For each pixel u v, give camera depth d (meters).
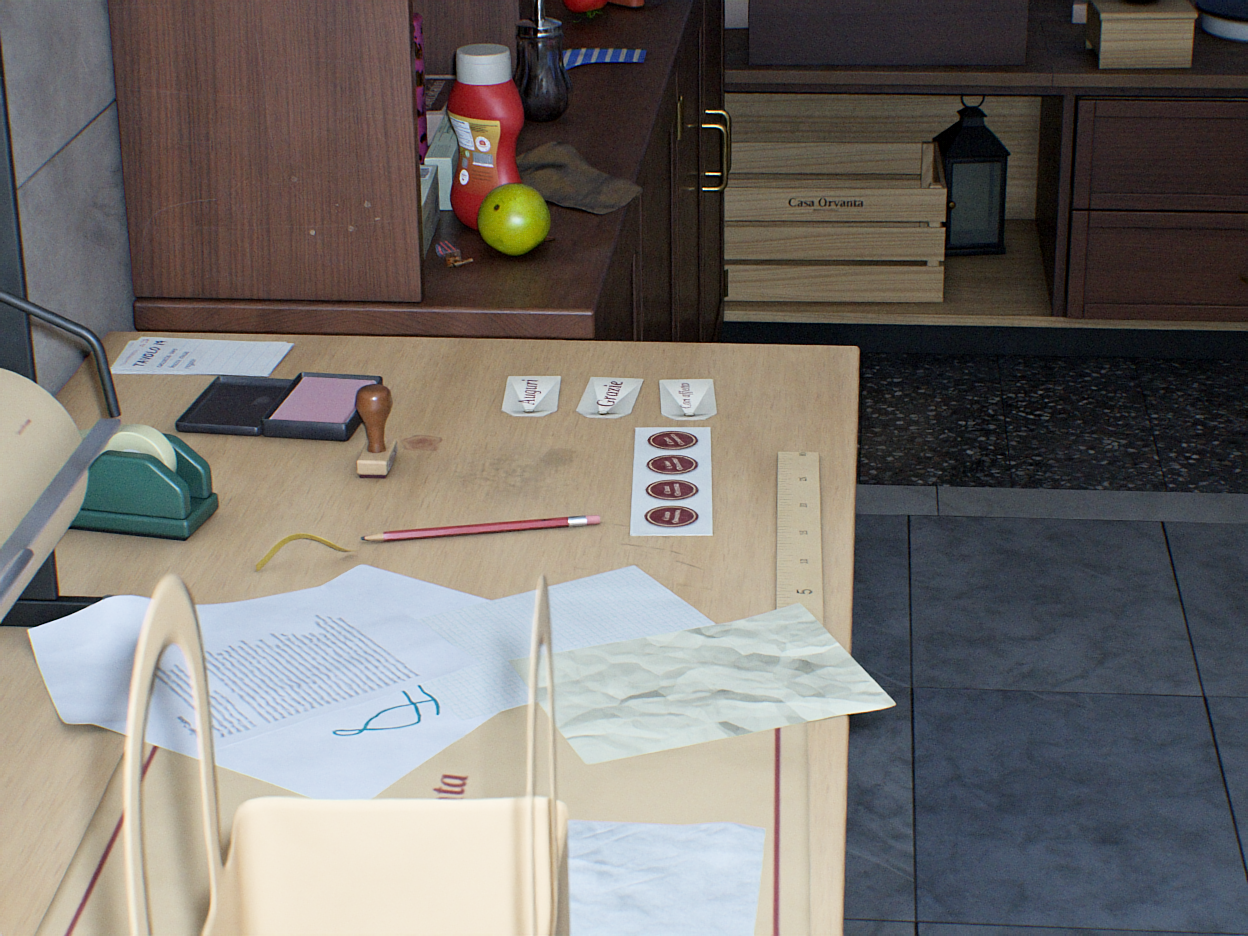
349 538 1.898
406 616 1.772
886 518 4.156
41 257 2.146
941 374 4.755
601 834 1.503
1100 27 4.579
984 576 3.951
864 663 3.686
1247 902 3.097
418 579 1.831
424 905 0.960
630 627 1.754
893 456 4.395
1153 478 4.293
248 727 1.628
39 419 1.619
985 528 4.117
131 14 2.304
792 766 1.575
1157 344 4.811
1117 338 4.813
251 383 2.185
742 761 1.582
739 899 1.436
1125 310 4.729
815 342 4.871
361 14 2.285
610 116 2.986
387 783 1.560
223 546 1.887
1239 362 4.795
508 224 2.469
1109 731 3.492
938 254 4.812
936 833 3.252
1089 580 3.933
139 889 0.765
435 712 1.645
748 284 4.855
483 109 2.513
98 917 1.429
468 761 1.586
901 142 5.059
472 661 1.703
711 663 1.703
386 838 0.950
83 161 2.255
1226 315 4.715
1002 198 5.066
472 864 0.953
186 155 2.350
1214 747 3.448
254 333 2.410
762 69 4.623
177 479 1.886
